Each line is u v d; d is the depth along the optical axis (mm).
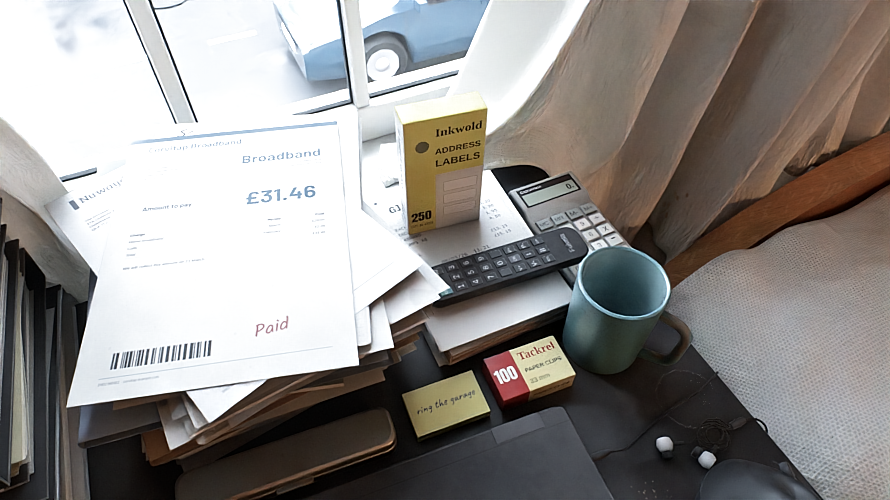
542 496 500
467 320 595
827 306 725
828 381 660
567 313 599
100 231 534
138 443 551
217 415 425
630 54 729
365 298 490
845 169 885
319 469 510
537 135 845
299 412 568
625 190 897
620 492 527
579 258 626
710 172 833
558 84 841
